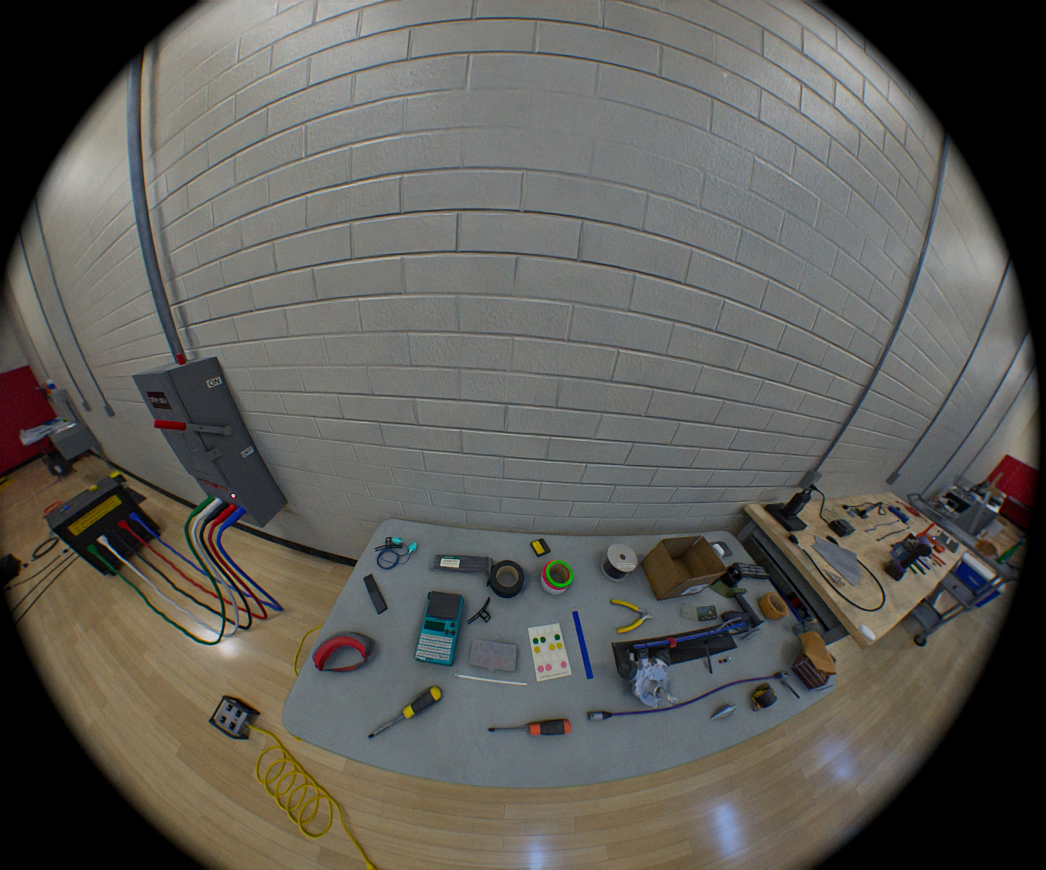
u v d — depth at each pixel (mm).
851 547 542
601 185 372
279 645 774
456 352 591
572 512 893
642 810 347
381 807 345
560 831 323
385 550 767
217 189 310
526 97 278
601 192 381
